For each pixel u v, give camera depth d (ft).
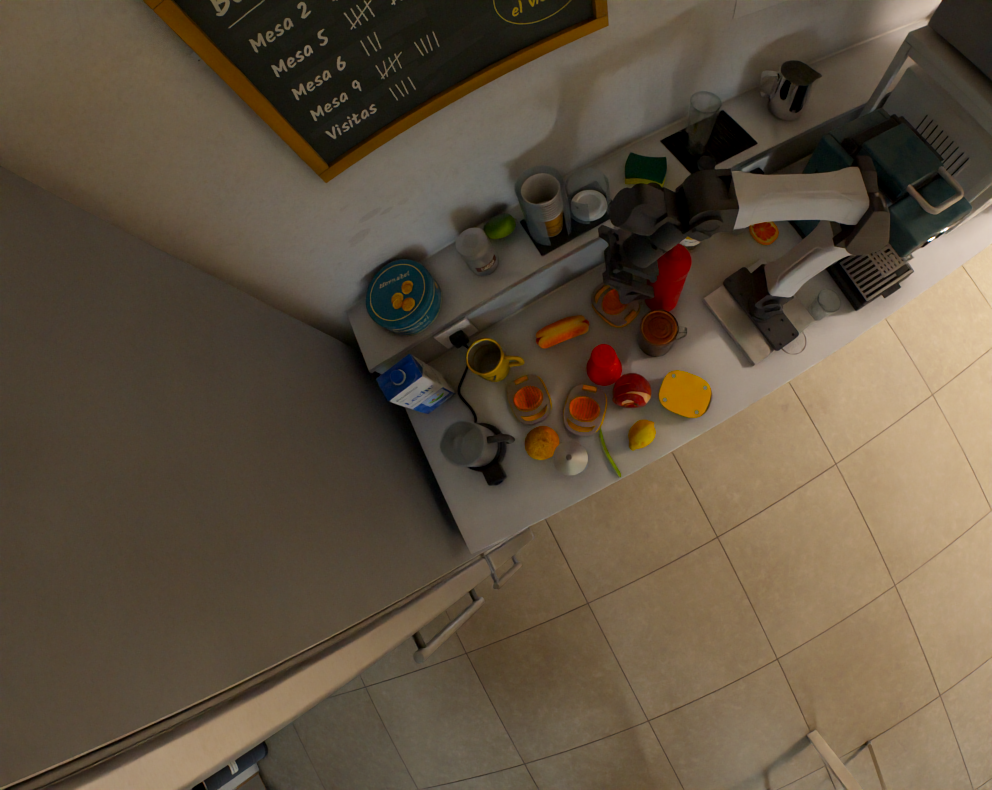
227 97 1.395
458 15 1.499
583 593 5.462
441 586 2.605
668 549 5.290
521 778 5.108
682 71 2.317
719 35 2.105
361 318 3.123
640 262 2.082
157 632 0.909
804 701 4.387
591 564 5.508
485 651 5.623
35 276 0.973
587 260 3.050
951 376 4.571
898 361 4.843
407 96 1.783
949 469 4.390
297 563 1.589
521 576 5.708
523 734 5.249
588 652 5.282
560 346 3.175
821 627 4.541
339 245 2.539
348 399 2.788
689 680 4.868
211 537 1.263
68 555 0.786
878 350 4.952
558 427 3.071
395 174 2.243
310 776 5.868
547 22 1.682
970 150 1.907
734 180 1.575
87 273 1.188
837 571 4.628
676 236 1.853
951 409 4.507
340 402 2.662
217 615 1.120
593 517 5.619
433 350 3.250
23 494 0.739
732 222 1.652
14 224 0.935
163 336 1.462
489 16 1.555
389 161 2.139
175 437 1.318
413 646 5.889
